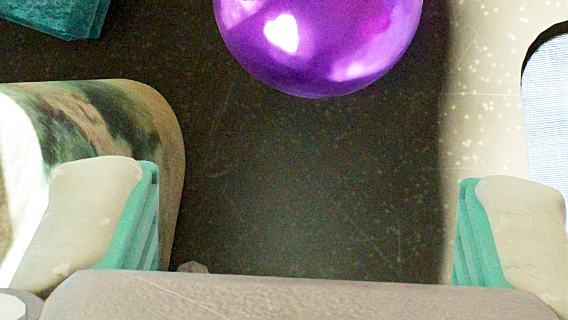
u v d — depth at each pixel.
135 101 0.346
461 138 0.354
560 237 0.199
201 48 0.365
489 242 0.195
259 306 0.098
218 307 0.098
